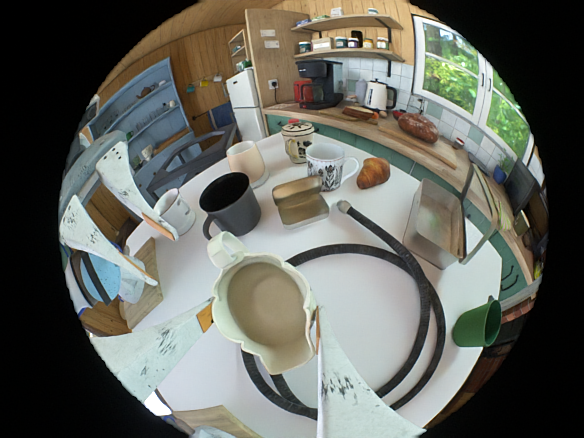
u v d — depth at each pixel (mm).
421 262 216
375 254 225
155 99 669
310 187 299
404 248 204
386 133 485
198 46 510
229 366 137
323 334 59
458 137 485
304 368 141
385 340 152
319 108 707
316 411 76
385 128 474
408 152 427
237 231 259
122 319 426
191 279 229
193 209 345
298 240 268
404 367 108
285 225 271
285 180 372
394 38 272
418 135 406
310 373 136
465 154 450
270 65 678
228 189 285
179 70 632
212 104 1294
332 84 628
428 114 568
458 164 369
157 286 201
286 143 319
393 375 110
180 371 106
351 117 565
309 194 319
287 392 107
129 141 646
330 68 543
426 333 129
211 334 169
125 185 54
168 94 760
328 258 244
